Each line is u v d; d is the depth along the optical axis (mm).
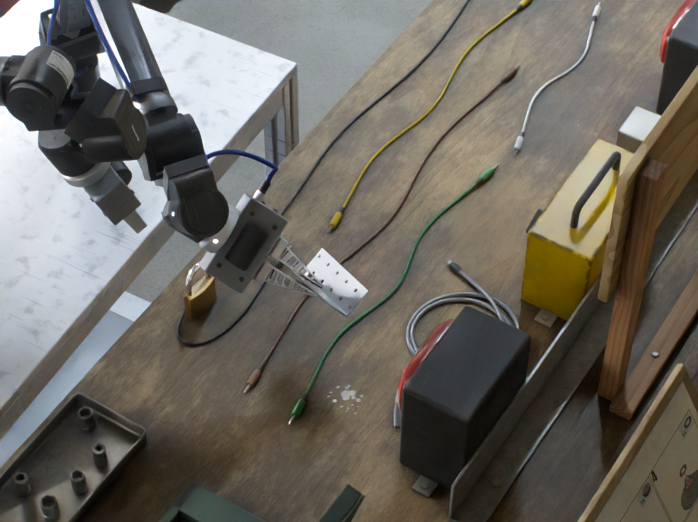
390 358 2102
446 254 2219
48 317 2132
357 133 2372
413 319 2139
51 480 1974
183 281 2187
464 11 2551
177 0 3909
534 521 1940
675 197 1998
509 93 2428
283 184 2305
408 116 2395
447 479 1955
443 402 1869
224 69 2446
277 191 2296
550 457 2001
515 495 1965
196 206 1888
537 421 2032
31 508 1947
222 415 2043
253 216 1977
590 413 2044
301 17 3866
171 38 2493
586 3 2566
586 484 1974
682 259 2213
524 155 2343
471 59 2477
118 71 1947
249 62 2456
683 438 1738
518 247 2227
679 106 1827
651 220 1817
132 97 1951
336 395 2064
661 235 2236
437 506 1955
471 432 1876
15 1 3609
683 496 1738
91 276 2178
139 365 2094
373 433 2025
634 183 1782
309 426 2032
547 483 1976
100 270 2185
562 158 2339
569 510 1950
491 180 2310
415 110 2404
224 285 2183
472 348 1921
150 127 1931
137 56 1967
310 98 3681
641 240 1837
